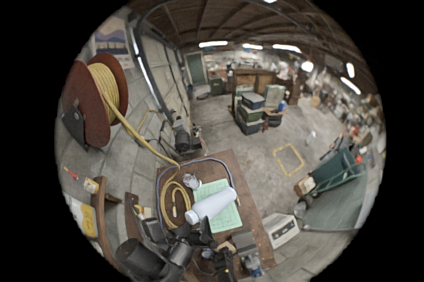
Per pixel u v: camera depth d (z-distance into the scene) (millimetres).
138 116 490
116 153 250
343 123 1644
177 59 1930
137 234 131
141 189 354
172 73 1411
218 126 2112
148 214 298
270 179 1220
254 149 1617
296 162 1300
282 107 1557
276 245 315
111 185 161
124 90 138
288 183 1105
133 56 291
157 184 481
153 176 527
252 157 1519
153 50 571
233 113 2299
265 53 3546
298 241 230
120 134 300
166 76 1113
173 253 52
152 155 595
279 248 291
